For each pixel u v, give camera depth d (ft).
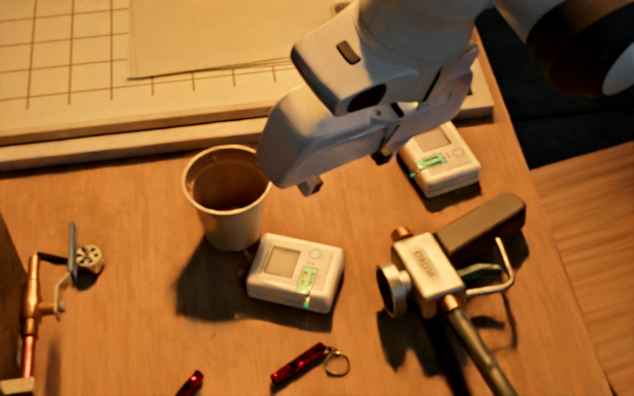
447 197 3.582
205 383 3.103
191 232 3.499
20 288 3.170
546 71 2.222
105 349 3.191
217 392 3.081
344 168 3.684
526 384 3.078
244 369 3.133
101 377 3.124
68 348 3.196
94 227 3.523
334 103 2.265
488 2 2.211
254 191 3.461
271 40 4.047
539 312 3.251
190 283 3.355
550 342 3.175
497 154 3.715
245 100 3.841
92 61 4.007
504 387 2.790
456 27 2.228
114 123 3.760
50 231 3.515
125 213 3.562
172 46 4.035
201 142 3.731
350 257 3.413
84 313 3.284
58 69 3.979
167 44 4.044
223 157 3.407
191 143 3.728
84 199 3.609
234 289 3.335
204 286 3.346
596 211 4.323
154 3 4.219
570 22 2.123
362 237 3.469
